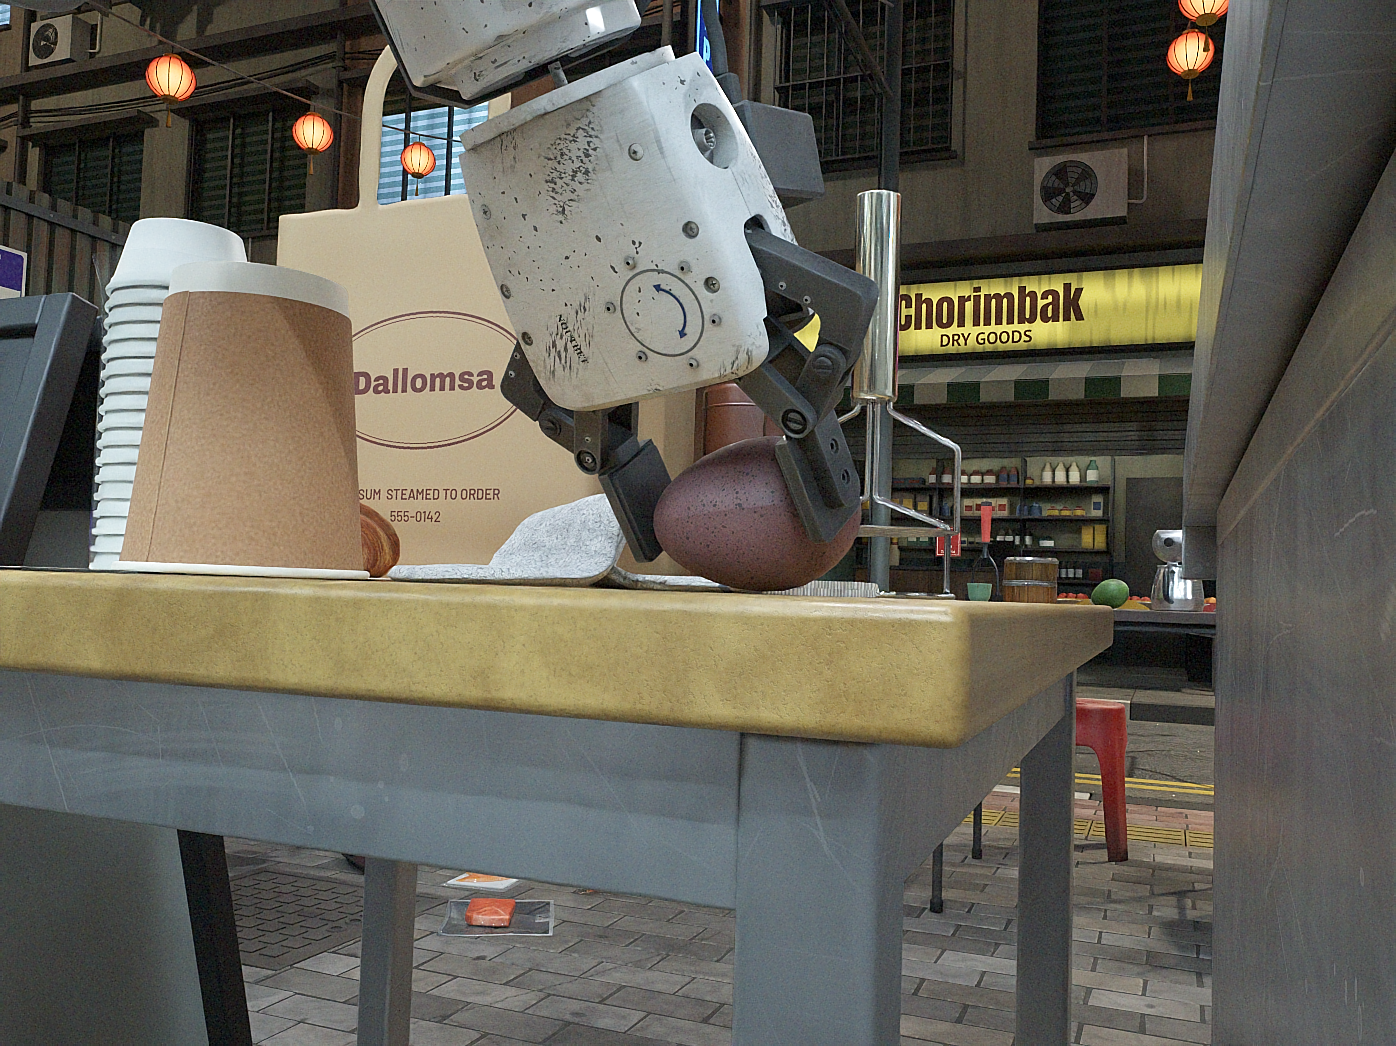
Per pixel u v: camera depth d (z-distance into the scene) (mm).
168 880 930
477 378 676
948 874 3155
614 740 249
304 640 252
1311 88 108
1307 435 185
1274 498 234
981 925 2668
